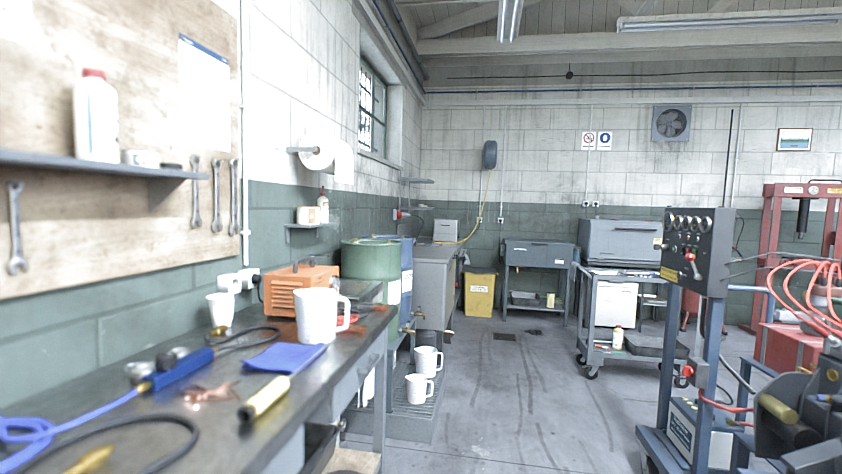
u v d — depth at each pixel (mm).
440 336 2863
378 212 3172
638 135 4512
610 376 3009
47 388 805
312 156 1712
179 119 1087
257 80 1470
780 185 3930
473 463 1936
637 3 4446
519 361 3248
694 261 1571
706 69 4338
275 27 1572
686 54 4370
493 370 3052
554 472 1889
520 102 4661
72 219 819
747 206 4383
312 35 1892
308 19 1845
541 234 4784
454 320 4360
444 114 4863
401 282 2477
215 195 1232
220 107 1248
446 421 2307
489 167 4504
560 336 3924
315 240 2031
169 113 1053
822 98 4145
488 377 2923
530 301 4383
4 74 694
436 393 2635
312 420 1004
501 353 3414
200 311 1230
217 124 1238
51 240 782
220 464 577
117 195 916
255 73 1454
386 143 3900
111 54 886
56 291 812
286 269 1390
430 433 2079
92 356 895
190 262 1152
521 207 4797
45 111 761
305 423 1552
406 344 3561
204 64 1171
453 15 4398
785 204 4319
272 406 745
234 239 1348
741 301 4472
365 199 2822
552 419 2366
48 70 763
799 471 1085
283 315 1291
